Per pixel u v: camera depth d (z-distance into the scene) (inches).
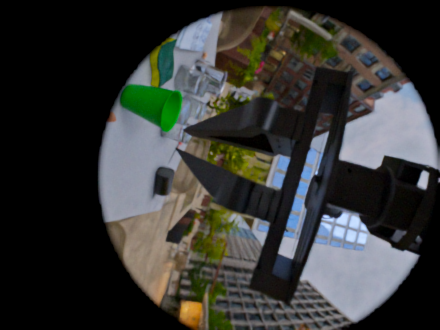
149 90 9.03
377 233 3.69
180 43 12.37
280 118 3.51
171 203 155.36
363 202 3.16
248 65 109.33
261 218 3.19
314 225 2.66
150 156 17.79
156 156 19.59
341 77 3.49
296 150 3.49
